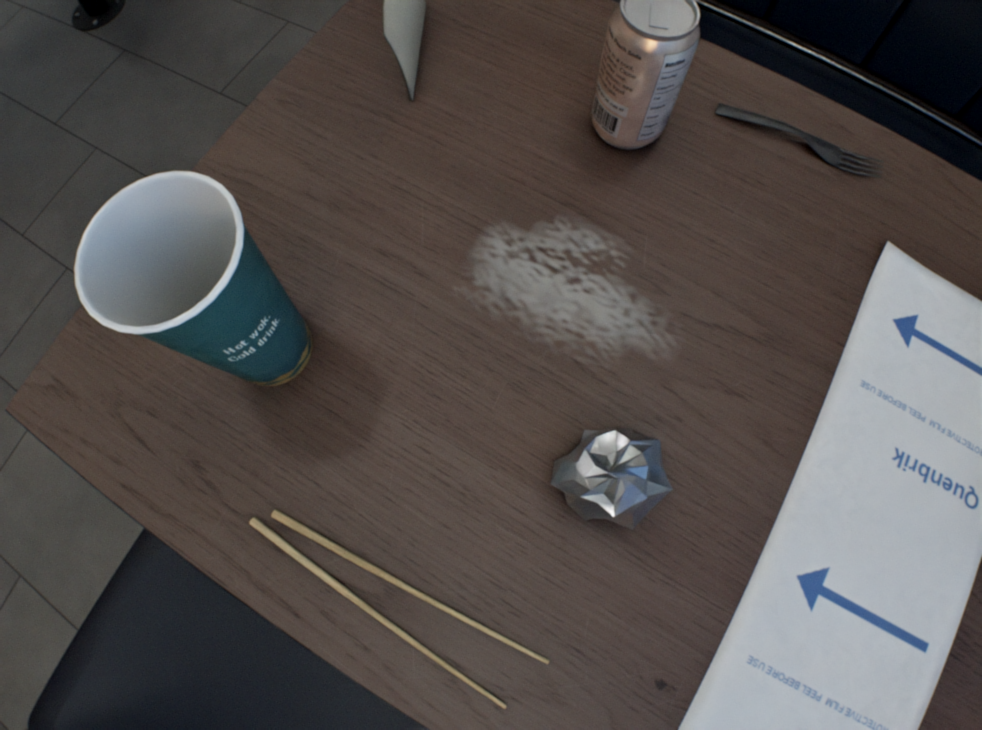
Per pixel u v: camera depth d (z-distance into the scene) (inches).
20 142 55.79
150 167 54.16
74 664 24.13
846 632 13.91
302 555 14.54
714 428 15.66
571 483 13.65
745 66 19.76
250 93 56.86
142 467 15.39
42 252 51.36
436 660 13.75
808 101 19.28
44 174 54.29
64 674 23.98
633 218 17.75
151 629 24.67
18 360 47.88
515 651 13.93
